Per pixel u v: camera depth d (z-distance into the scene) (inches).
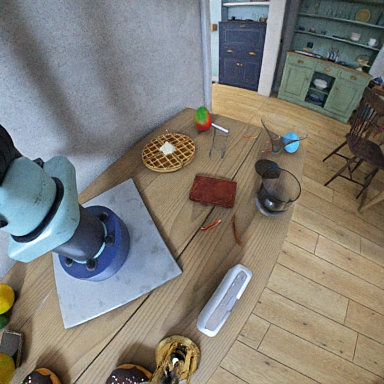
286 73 80.52
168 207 14.98
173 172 17.71
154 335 8.24
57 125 12.24
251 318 28.20
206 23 19.93
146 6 12.28
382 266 27.22
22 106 8.75
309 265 33.48
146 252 11.87
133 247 12.18
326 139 65.56
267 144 19.51
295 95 87.13
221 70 108.43
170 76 21.69
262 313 28.50
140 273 10.81
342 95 66.29
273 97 98.16
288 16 62.91
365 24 38.49
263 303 29.97
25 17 5.70
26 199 4.94
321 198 45.60
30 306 8.81
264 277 10.20
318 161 56.45
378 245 31.19
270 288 31.97
